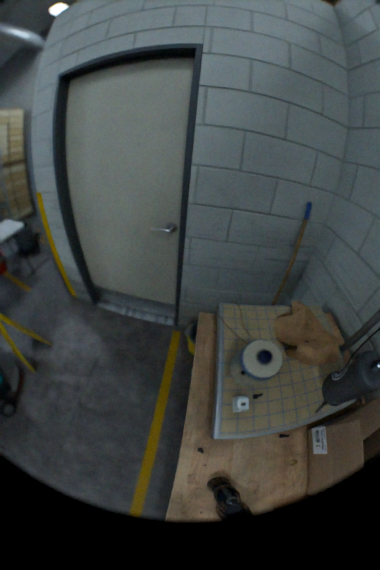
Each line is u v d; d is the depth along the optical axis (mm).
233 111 627
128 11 329
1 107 1828
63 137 806
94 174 936
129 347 1140
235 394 264
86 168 921
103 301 1536
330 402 162
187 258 1022
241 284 1074
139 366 997
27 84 1659
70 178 964
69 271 1288
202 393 332
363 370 136
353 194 565
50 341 943
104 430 428
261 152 697
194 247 980
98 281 1409
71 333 1102
